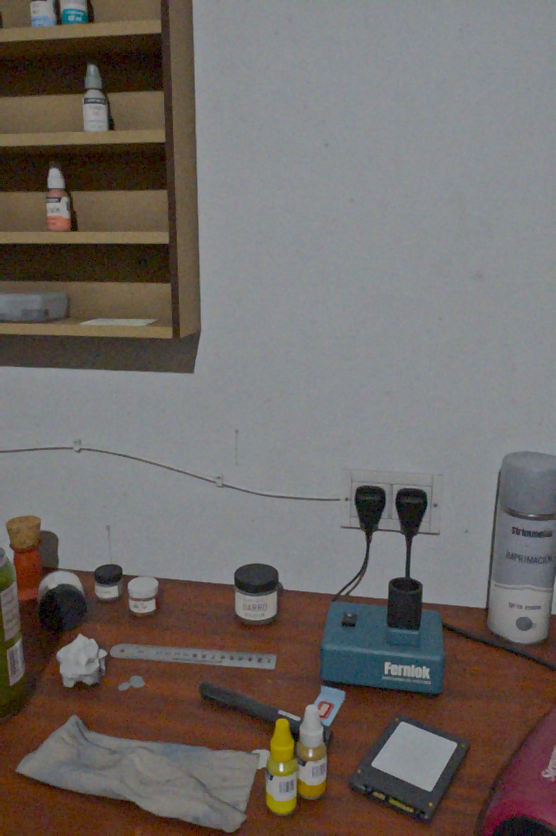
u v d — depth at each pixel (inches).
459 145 28.11
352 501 32.40
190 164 29.29
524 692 26.56
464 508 31.84
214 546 34.75
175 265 28.33
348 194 29.38
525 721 24.95
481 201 28.47
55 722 24.88
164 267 31.47
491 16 26.77
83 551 36.27
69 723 23.81
